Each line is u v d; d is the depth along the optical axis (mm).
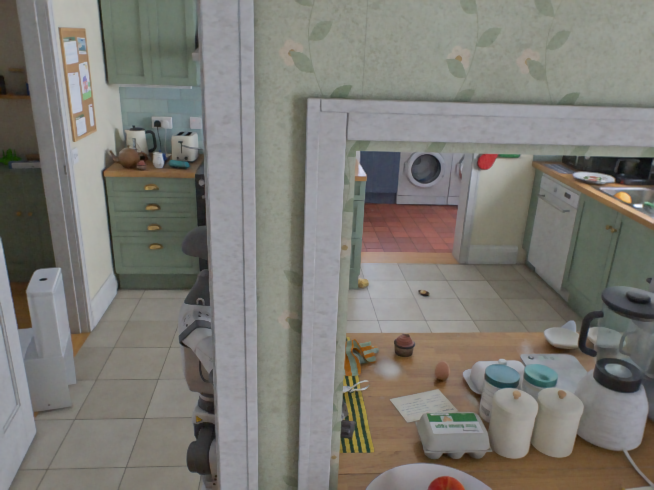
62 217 3203
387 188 6331
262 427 1011
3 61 3982
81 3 3329
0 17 3880
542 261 4379
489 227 4718
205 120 794
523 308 4041
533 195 4599
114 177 3740
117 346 3358
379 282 4377
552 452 1288
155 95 4135
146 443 2582
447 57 801
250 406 971
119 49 3721
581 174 3999
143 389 2968
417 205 6443
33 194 3904
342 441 1315
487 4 779
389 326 3714
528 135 835
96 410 2791
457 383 1556
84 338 3425
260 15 763
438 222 5876
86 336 3448
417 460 1266
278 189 853
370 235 5407
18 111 4111
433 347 1733
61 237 3245
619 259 3400
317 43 781
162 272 4011
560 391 1283
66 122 3072
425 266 4720
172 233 3911
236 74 773
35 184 3879
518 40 799
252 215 846
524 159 4524
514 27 792
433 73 807
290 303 925
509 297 4206
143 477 2386
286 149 832
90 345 3358
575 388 1524
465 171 4648
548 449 1290
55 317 2586
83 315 3448
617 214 3411
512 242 4784
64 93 3081
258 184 848
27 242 4025
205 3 738
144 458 2492
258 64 786
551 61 813
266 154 832
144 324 3619
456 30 788
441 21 782
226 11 744
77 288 3380
